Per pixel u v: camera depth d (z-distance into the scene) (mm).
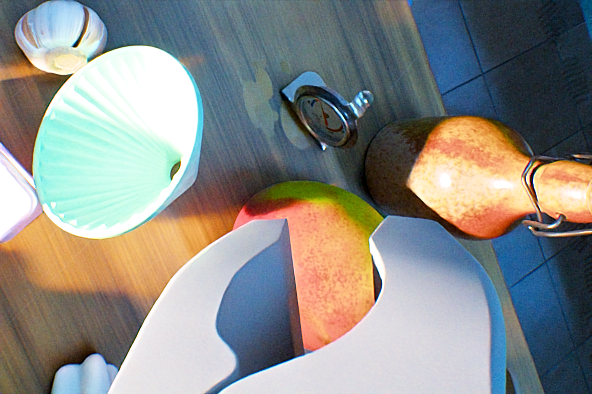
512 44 1463
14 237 335
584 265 1554
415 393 83
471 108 1410
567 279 1529
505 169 316
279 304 146
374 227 313
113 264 356
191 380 92
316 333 294
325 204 318
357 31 425
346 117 355
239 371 95
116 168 338
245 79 391
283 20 402
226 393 88
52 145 317
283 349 149
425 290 108
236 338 122
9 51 335
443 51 1379
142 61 314
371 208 334
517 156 320
